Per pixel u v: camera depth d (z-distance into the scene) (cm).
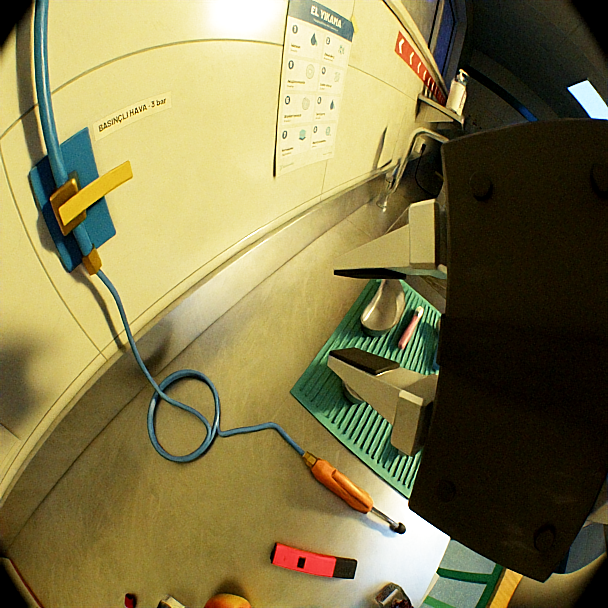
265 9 16.5
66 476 17.3
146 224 23.0
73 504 15.2
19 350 9.1
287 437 33.2
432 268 5.8
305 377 40.3
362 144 59.4
